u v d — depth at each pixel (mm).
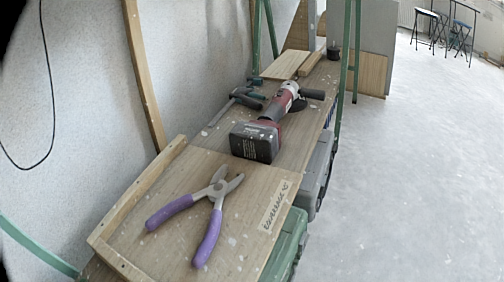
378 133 1229
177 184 654
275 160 723
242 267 475
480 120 1302
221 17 1079
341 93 1043
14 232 301
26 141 402
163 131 877
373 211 881
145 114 807
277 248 664
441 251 705
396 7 1126
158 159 687
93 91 591
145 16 693
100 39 562
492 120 1303
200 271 470
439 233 760
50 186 496
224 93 1259
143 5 669
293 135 804
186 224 558
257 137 675
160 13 749
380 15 1205
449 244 716
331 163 1001
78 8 454
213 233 510
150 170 655
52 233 506
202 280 456
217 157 725
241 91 998
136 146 803
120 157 743
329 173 1006
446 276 631
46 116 454
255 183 641
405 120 1309
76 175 583
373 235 806
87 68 550
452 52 2534
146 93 760
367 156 1105
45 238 480
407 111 1382
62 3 398
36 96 410
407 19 3081
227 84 1266
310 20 1485
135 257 491
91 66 561
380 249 762
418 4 2878
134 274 428
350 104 1452
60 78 472
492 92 1683
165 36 806
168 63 859
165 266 477
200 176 672
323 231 843
